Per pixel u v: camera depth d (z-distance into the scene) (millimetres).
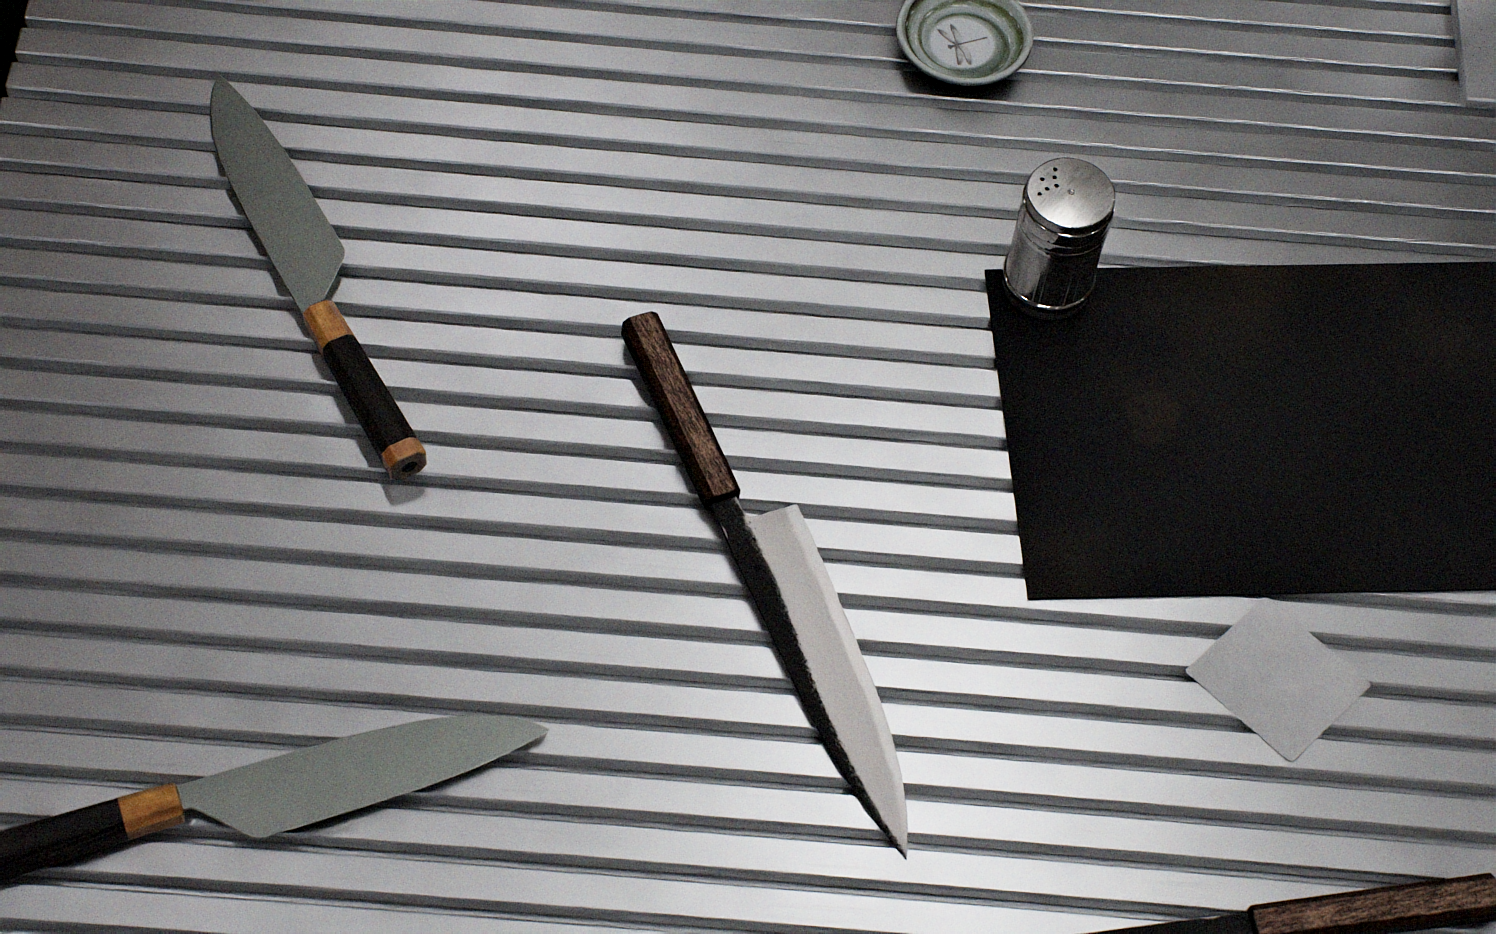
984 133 1766
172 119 1733
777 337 1664
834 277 1705
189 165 1712
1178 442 1635
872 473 1618
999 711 1528
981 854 1478
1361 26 1838
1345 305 1701
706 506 1581
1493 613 1594
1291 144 1776
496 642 1533
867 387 1648
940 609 1571
